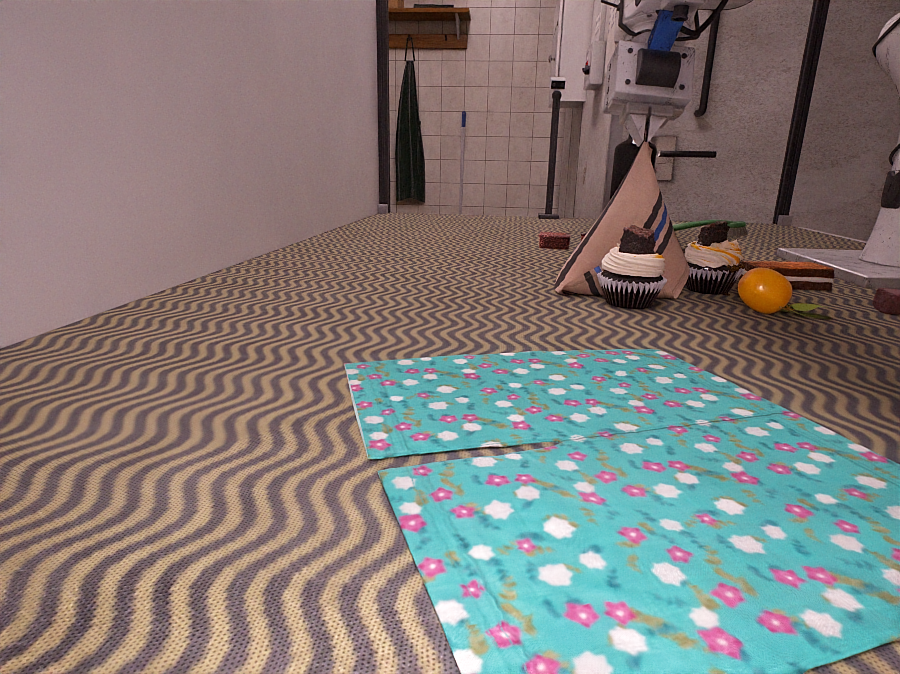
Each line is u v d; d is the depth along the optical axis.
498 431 0.349
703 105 1.776
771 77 1.785
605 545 0.244
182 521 0.261
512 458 0.316
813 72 1.564
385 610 0.212
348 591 0.221
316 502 0.277
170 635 0.199
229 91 0.842
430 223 1.531
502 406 0.385
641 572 0.230
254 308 0.632
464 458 0.316
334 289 0.732
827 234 1.458
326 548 0.245
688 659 0.191
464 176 3.865
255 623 0.205
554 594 0.218
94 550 0.241
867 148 1.814
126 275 0.638
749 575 0.230
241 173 0.891
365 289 0.735
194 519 0.263
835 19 1.724
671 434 0.350
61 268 0.546
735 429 0.359
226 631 0.201
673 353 0.509
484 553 0.240
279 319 0.591
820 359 0.501
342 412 0.377
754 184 1.878
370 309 0.638
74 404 0.381
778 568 0.235
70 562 0.234
